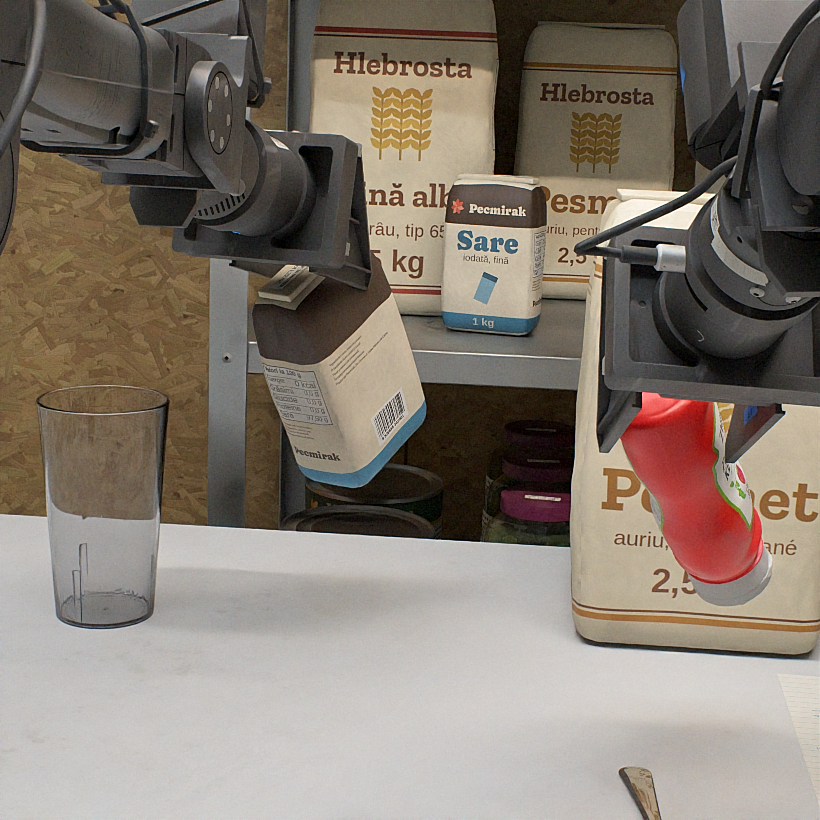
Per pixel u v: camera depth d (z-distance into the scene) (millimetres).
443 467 1872
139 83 625
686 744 874
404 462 1875
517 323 1430
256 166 787
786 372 675
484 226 1421
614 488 984
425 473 1717
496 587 1124
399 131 1485
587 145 1631
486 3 1471
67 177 1828
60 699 902
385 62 1472
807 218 544
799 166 532
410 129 1484
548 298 1687
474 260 1431
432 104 1478
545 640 1024
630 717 907
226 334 1364
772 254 563
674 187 1778
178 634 1010
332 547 1202
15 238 1849
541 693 937
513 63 1761
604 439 751
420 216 1502
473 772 829
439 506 1652
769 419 690
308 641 1006
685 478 745
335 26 1470
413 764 836
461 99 1477
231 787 802
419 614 1063
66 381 1884
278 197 818
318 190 854
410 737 869
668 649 1016
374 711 902
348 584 1118
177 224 752
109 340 1869
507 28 1752
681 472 743
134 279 1849
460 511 1883
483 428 1858
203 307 1851
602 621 1005
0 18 467
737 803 806
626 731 888
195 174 700
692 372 657
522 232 1412
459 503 1881
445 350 1361
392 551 1197
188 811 775
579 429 996
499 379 1358
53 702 898
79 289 1857
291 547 1198
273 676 947
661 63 1613
